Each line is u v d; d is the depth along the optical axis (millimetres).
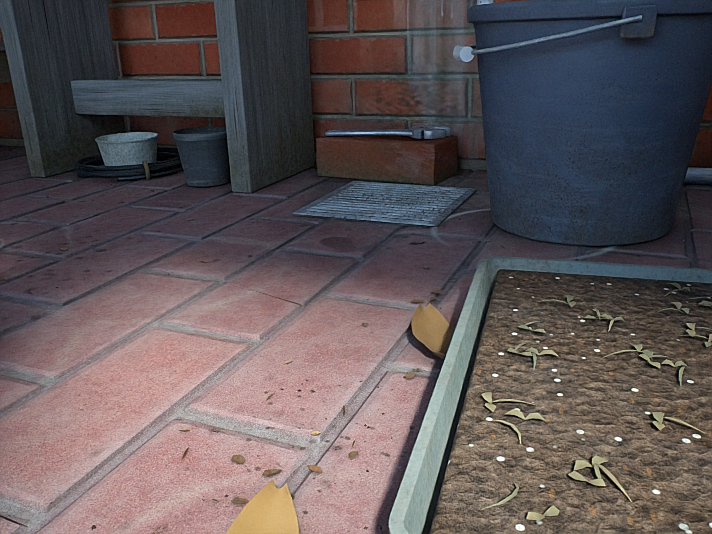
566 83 644
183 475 364
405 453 376
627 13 591
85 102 1194
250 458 377
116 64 1350
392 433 396
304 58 1106
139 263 709
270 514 318
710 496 268
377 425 404
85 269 696
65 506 346
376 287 622
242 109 959
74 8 1186
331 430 404
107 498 348
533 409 332
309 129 1150
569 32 607
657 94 637
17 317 580
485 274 516
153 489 354
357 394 442
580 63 631
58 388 459
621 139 654
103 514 336
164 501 344
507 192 745
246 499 343
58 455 385
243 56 942
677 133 667
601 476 282
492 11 668
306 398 435
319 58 1166
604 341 401
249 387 451
